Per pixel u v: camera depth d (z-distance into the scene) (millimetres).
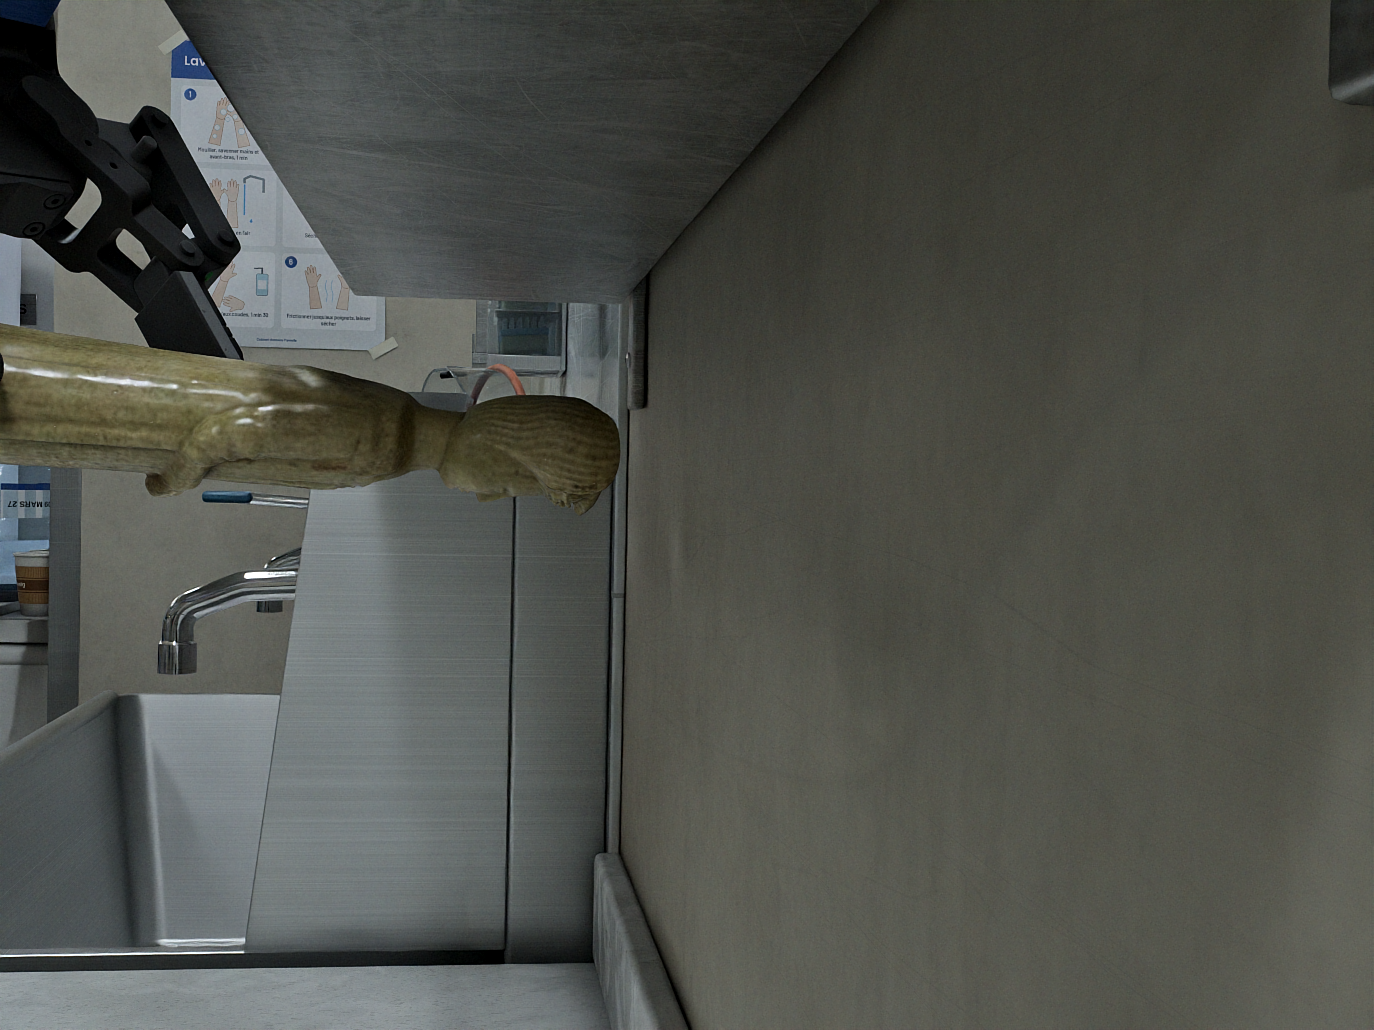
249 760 1966
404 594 919
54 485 2272
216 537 2302
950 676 298
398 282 804
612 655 921
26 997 824
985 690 277
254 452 424
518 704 928
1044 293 252
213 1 331
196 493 2298
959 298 297
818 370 417
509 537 926
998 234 275
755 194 516
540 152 477
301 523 2317
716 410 590
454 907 926
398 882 922
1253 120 185
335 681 915
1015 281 266
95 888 1751
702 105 413
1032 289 258
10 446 425
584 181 522
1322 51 170
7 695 2583
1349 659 163
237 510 2305
